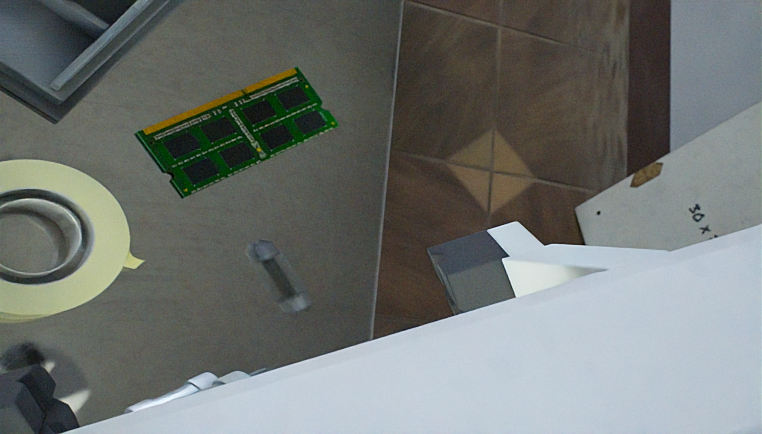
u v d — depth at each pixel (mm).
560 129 1615
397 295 1406
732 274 97
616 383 84
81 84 324
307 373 101
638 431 76
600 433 77
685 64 1595
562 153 1606
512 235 148
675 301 95
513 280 140
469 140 1524
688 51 1595
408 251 1430
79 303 294
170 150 335
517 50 1609
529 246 141
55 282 292
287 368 105
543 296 105
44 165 298
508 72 1590
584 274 128
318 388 97
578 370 87
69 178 301
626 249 129
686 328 89
